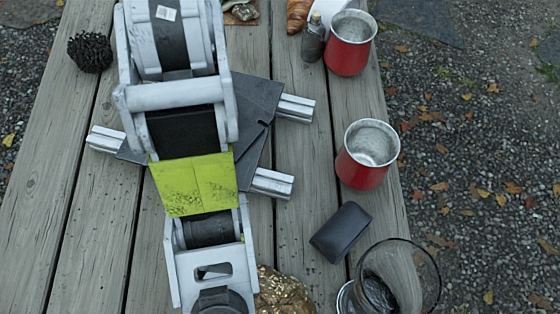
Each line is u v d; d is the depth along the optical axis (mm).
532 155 1639
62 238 591
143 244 580
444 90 1785
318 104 709
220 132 301
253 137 619
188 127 302
